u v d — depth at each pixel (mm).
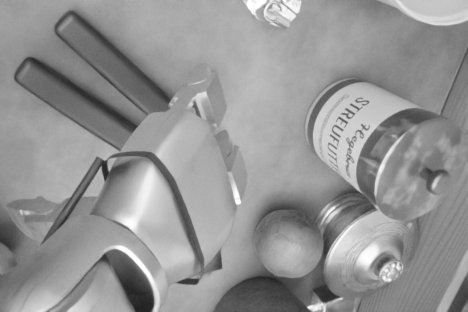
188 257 231
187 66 407
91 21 362
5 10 336
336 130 429
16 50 351
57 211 251
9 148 380
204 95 273
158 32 385
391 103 408
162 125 239
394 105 404
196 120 248
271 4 385
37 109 375
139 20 375
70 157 403
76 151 403
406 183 388
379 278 486
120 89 374
